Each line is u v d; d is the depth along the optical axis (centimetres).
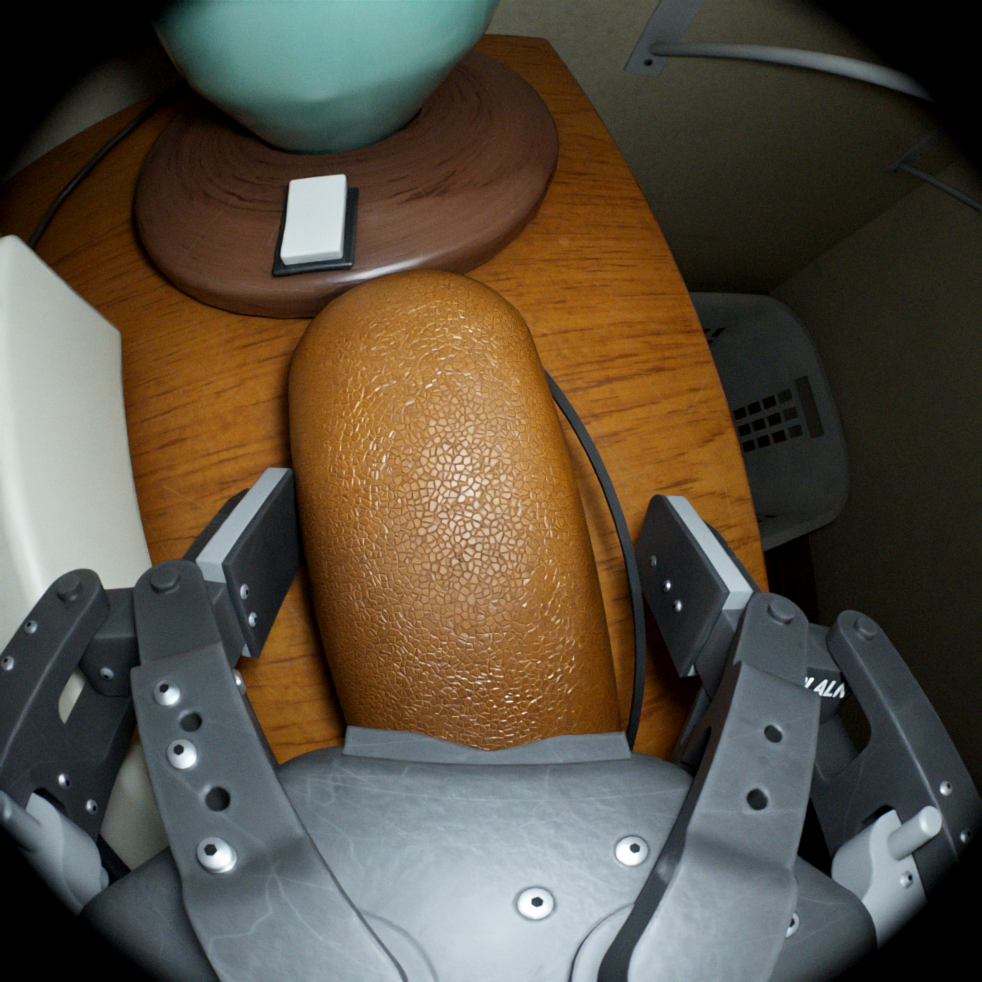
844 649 5.7
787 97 24.1
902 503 54.1
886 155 28.6
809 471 69.2
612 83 25.2
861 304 53.2
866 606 63.9
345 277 10.8
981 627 37.8
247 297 10.6
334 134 9.4
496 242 12.3
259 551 7.5
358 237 10.7
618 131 31.3
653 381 14.1
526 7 17.1
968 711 37.9
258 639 7.4
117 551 8.5
